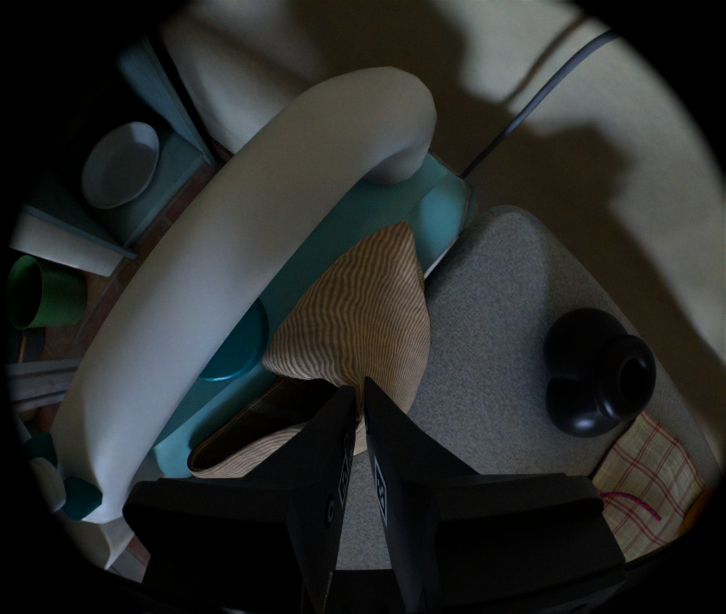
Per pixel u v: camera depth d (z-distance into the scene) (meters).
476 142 0.312
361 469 0.202
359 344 0.125
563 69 0.154
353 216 0.148
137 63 0.537
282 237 0.083
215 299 0.079
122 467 0.079
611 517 0.226
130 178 0.890
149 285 0.074
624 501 0.228
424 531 0.054
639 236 0.254
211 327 0.081
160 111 0.816
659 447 0.234
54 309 0.775
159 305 0.073
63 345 0.939
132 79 0.682
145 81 0.630
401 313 0.152
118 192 0.883
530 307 0.219
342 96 0.079
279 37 0.332
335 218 0.147
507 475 0.060
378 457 0.094
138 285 0.074
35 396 0.288
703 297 0.236
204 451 0.145
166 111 0.772
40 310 0.705
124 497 0.092
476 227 0.220
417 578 0.059
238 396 0.143
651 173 0.195
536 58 0.187
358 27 0.258
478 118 0.282
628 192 0.228
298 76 0.393
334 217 0.147
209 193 0.076
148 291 0.073
